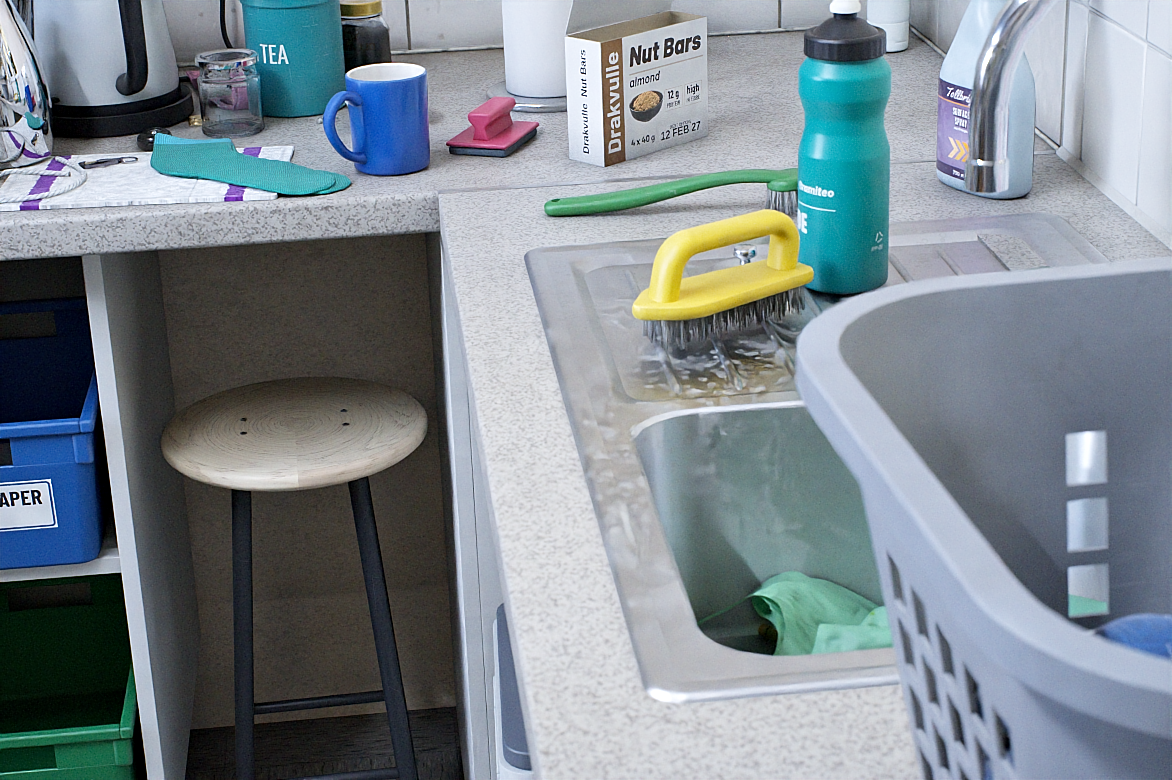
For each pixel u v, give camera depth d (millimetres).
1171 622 979
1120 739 717
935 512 795
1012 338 1036
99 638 2669
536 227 1948
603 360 1622
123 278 2291
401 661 2934
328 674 2929
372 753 2861
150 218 2038
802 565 1569
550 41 2326
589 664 1191
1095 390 1048
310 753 2866
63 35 2279
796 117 2279
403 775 2427
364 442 2299
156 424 2510
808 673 1167
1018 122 1946
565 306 1738
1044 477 1053
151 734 2307
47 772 2300
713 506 1548
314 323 2746
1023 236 1869
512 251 1885
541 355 1643
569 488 1412
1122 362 1048
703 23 2175
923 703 944
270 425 2356
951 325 1029
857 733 1114
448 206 2019
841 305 1009
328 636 2908
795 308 1705
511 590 1279
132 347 2327
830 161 1714
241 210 2046
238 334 2740
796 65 2499
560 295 1764
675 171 2103
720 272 1702
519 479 1428
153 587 2357
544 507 1386
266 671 2916
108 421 2174
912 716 976
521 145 2212
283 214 2052
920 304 1021
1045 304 1035
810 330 979
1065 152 2100
